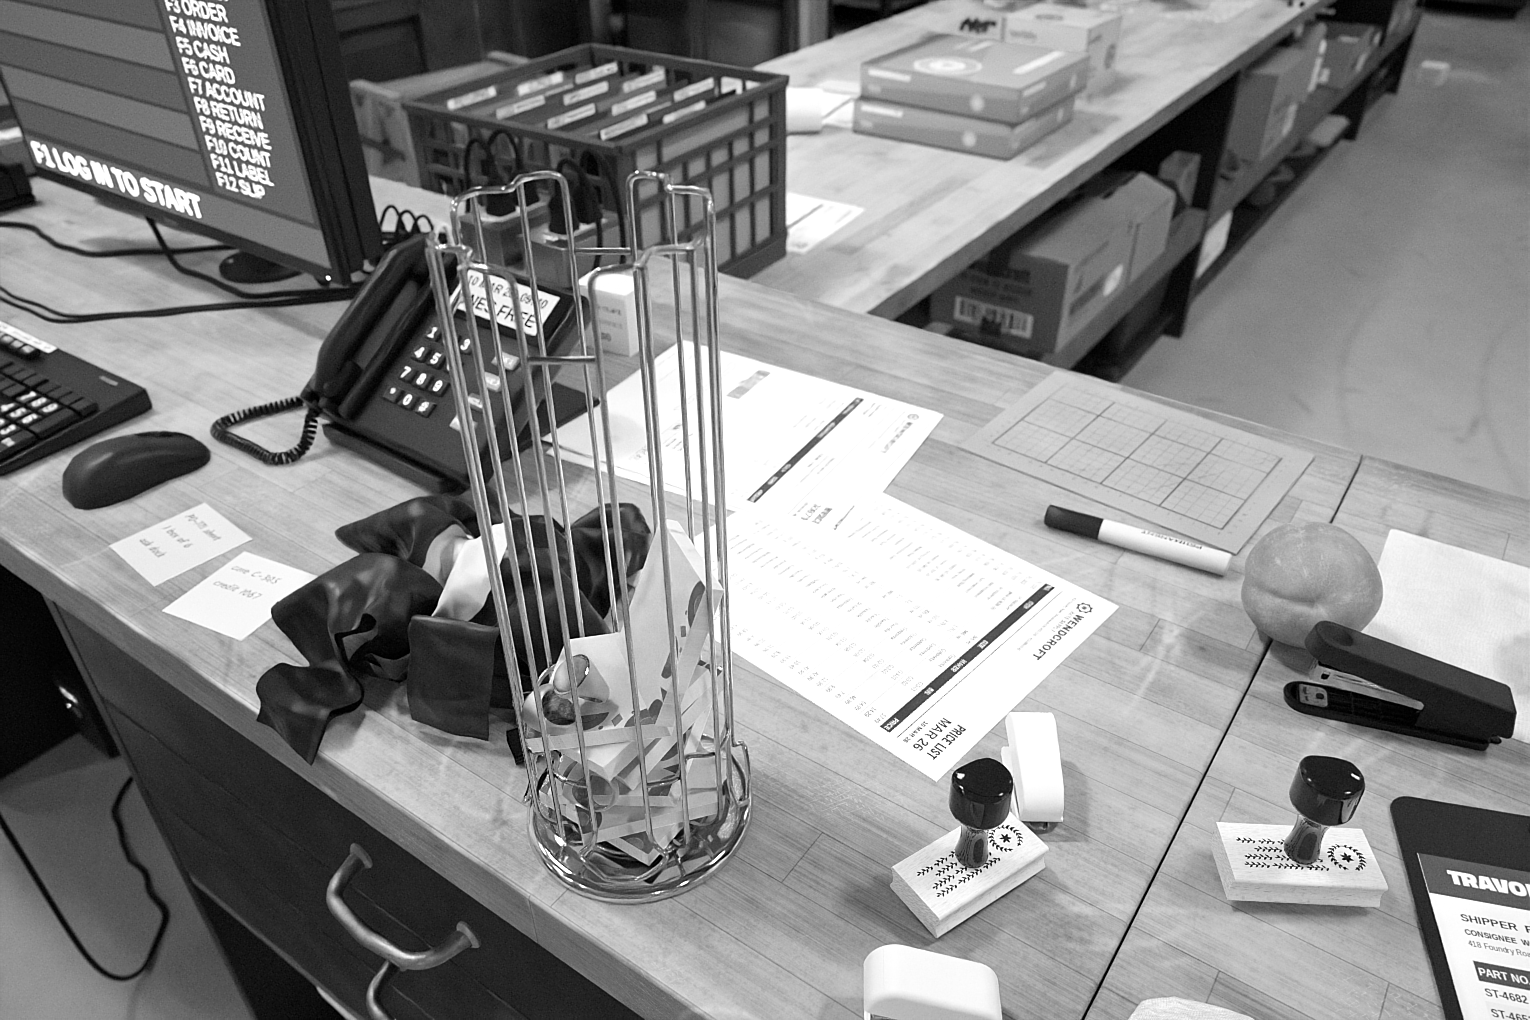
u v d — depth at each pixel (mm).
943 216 1841
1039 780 618
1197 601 789
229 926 1234
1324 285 3524
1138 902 591
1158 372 3068
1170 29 2927
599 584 791
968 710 704
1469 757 668
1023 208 1896
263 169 1040
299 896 943
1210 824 630
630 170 1342
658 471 449
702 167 1473
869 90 2165
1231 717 699
